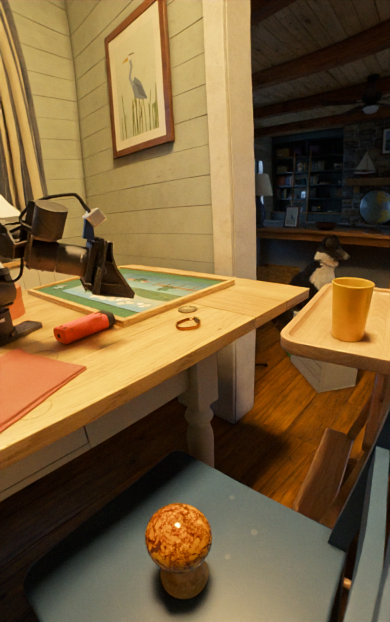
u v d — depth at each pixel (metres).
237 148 1.090
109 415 0.535
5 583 0.780
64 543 0.491
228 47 0.940
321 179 6.733
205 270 1.340
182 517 0.384
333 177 6.525
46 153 1.587
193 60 1.043
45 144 1.569
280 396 1.671
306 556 0.449
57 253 0.509
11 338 0.636
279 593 0.401
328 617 0.370
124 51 1.239
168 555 0.353
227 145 1.054
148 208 1.474
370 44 2.501
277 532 0.499
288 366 1.977
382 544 0.245
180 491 0.608
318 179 6.597
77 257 0.527
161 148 1.298
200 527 0.380
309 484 0.764
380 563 0.231
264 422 1.474
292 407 1.567
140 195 1.487
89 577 0.435
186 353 0.550
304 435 1.357
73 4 1.409
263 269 3.269
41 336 0.664
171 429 1.470
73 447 0.485
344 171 5.856
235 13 0.930
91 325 0.642
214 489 0.608
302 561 0.442
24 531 0.932
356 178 5.551
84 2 1.348
